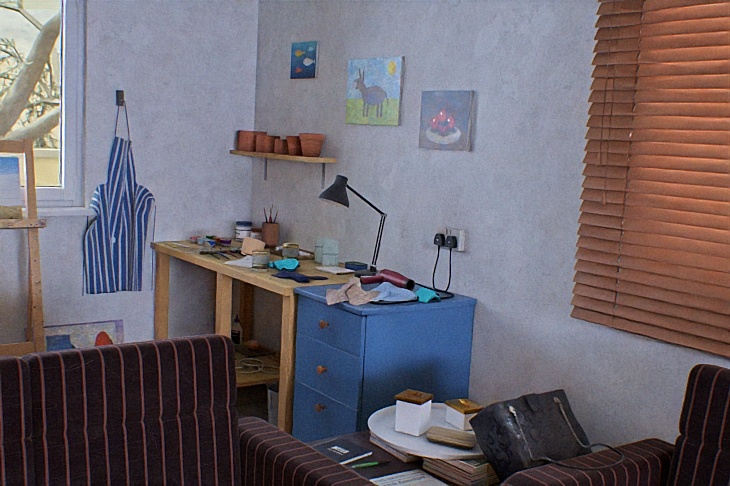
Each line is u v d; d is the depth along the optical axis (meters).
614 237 2.789
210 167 4.693
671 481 2.442
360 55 3.986
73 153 4.264
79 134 4.290
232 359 2.498
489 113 3.325
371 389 3.162
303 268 3.921
